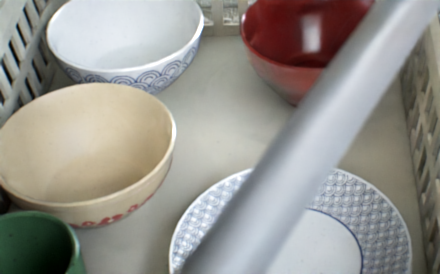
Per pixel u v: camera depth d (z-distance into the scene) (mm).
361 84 208
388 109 697
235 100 706
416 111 655
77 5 714
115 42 736
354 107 205
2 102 710
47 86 713
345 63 211
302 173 188
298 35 728
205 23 795
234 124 683
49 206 539
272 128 680
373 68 213
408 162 651
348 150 661
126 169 627
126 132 636
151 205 617
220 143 667
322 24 729
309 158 191
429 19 236
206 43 765
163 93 712
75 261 473
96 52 725
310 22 729
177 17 729
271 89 716
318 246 572
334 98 203
